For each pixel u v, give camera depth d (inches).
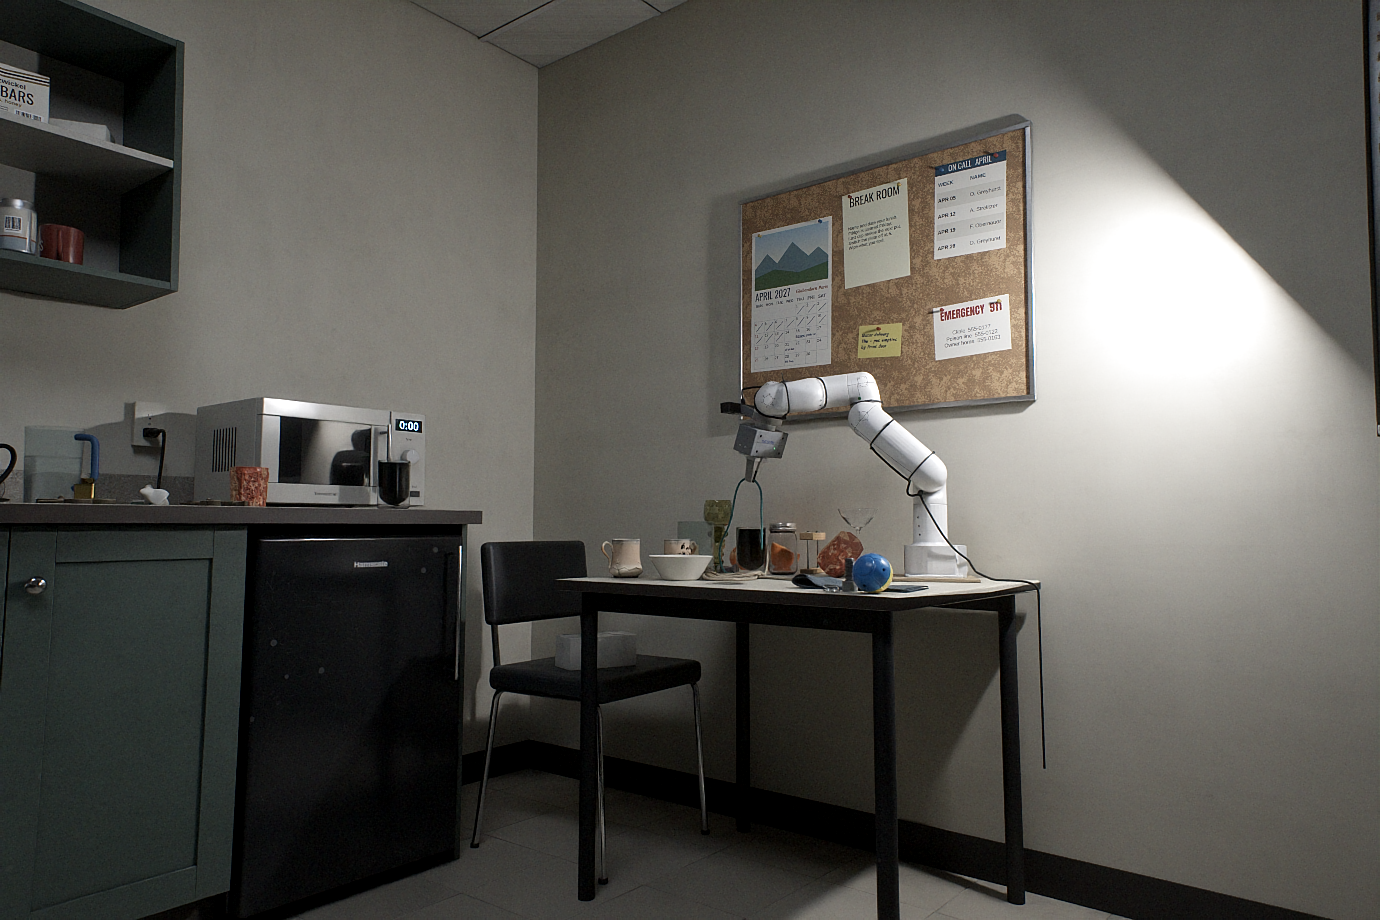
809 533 99.06
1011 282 93.24
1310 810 76.36
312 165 112.39
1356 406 75.89
